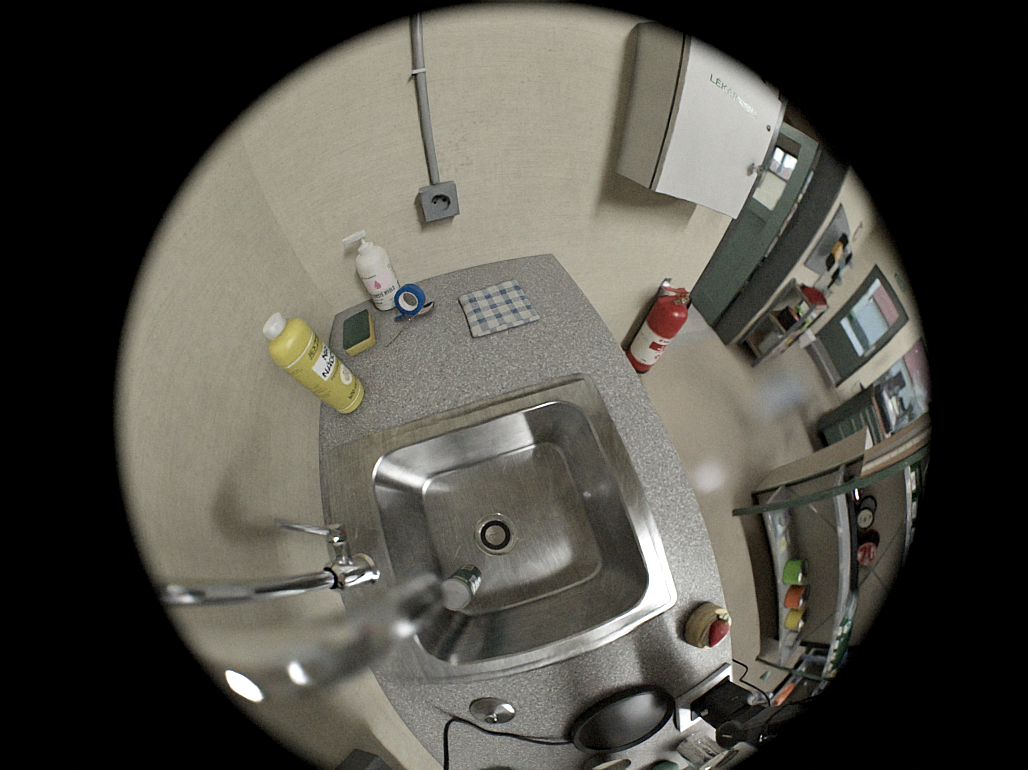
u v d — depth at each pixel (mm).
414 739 114
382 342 427
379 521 295
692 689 156
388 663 197
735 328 1485
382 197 296
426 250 449
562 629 261
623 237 556
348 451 334
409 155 240
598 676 203
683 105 106
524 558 428
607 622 243
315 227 272
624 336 1071
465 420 360
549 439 511
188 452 73
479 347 419
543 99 187
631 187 402
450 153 266
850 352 1182
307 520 251
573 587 398
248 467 167
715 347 1637
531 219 458
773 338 1307
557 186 388
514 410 368
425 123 185
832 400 1515
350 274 412
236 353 165
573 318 452
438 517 457
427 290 489
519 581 409
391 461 356
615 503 336
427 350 416
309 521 255
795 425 1350
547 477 496
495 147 277
